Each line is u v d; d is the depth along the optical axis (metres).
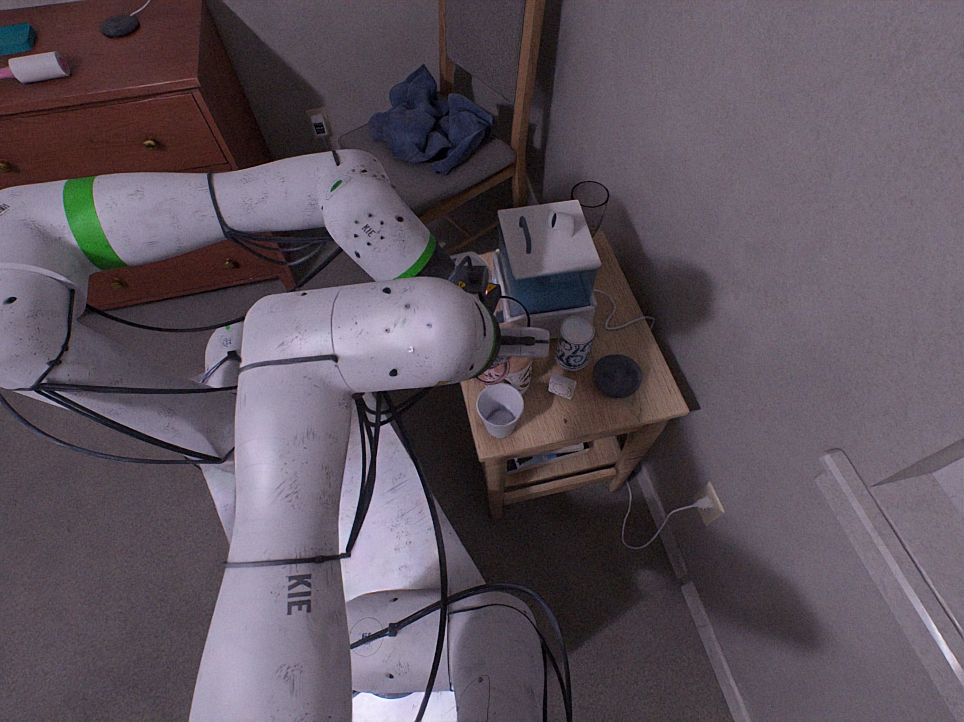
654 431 1.202
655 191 1.151
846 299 0.704
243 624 0.413
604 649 1.386
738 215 0.888
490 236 2.147
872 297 0.664
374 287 0.485
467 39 1.614
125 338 1.944
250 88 1.823
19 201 0.685
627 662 1.370
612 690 1.340
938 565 0.680
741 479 1.051
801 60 0.697
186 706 1.354
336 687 0.426
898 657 0.750
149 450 1.715
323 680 0.417
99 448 1.724
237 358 0.977
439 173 1.631
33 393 0.652
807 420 0.827
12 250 0.646
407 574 1.039
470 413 1.106
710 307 1.031
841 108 0.652
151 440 0.756
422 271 0.734
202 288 1.906
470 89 2.000
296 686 0.403
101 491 1.650
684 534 1.382
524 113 1.594
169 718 1.342
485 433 1.082
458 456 1.669
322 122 1.935
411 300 0.462
